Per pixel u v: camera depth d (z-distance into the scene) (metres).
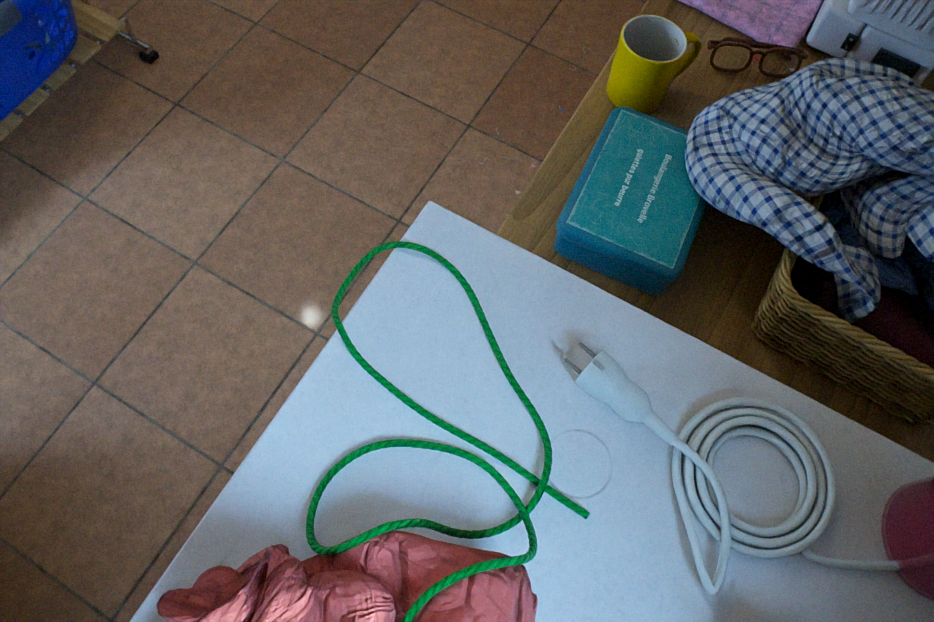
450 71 1.962
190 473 1.456
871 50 0.966
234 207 1.739
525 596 0.496
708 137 0.808
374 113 1.886
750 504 0.601
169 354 1.566
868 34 0.951
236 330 1.599
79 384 1.526
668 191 0.826
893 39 0.939
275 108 1.878
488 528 0.583
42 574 1.356
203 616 0.439
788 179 0.751
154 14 2.009
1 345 1.556
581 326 0.667
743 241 0.872
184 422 1.502
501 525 0.578
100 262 1.657
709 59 1.003
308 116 1.871
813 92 0.741
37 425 1.482
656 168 0.840
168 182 1.762
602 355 0.618
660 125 0.869
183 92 1.889
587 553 0.578
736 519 0.581
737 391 0.646
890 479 0.616
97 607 1.336
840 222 0.784
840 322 0.695
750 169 0.787
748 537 0.575
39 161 1.773
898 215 0.718
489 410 0.627
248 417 1.513
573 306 0.676
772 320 0.759
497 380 0.640
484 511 0.589
